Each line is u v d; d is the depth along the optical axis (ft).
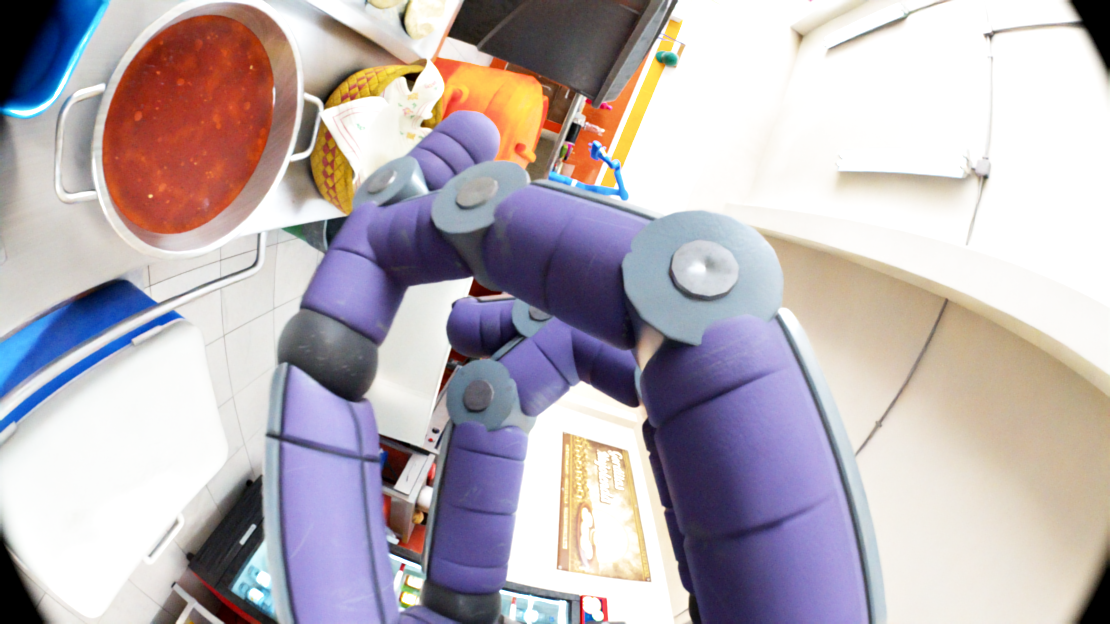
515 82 1.754
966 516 1.700
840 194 6.263
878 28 4.327
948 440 2.505
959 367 2.661
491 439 0.266
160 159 0.336
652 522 9.466
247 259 3.169
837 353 5.448
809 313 6.627
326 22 0.631
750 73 9.347
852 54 5.648
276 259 3.780
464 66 1.774
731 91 9.687
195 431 0.951
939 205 3.357
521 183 0.181
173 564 1.715
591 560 7.522
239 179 0.630
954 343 2.842
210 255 2.489
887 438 3.655
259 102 0.565
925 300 3.576
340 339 0.180
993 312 1.989
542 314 0.308
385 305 0.211
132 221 0.313
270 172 0.694
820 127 7.290
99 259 0.247
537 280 0.164
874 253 4.385
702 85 9.708
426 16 1.015
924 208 3.726
